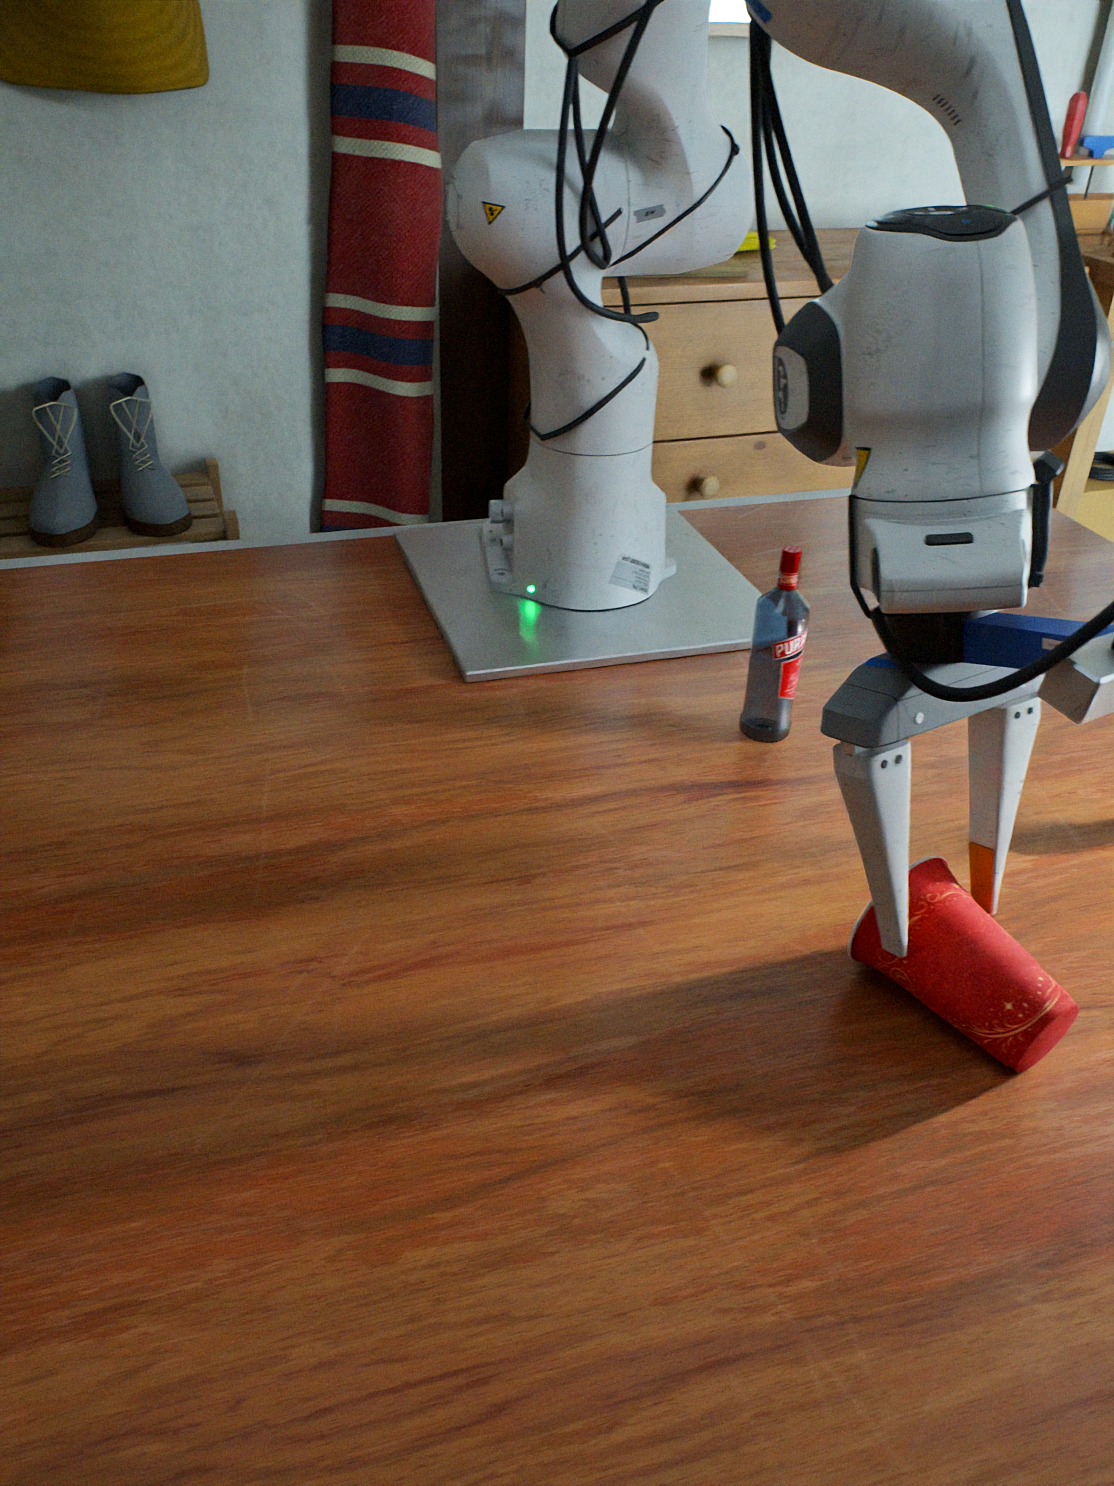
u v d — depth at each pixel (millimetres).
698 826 844
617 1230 569
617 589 1102
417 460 2076
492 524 1245
